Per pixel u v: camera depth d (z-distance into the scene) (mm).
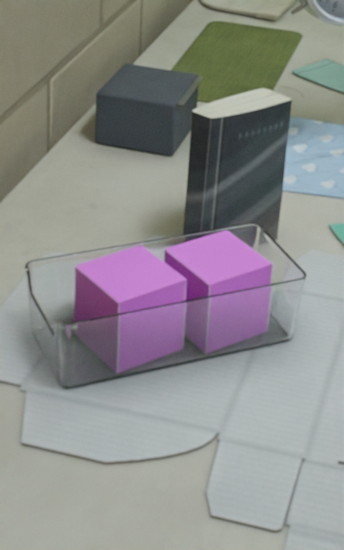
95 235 1326
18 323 1150
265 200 1298
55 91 1592
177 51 1894
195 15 2069
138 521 915
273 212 1315
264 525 915
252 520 919
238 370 1101
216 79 1786
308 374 1102
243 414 1041
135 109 1513
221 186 1250
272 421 1034
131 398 1052
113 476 961
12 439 995
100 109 1527
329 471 978
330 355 1132
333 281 1259
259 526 914
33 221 1347
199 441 1003
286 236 1351
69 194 1414
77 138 1563
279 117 1262
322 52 1932
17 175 1506
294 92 1762
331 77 1816
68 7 1590
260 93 1276
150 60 1849
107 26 1776
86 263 1105
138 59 1850
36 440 991
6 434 1001
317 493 952
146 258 1121
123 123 1526
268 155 1275
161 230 1346
